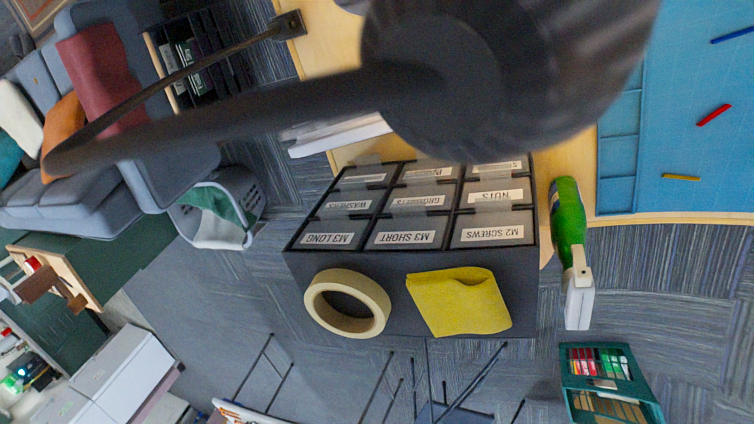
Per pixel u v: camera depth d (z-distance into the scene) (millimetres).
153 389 3842
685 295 1314
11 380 4102
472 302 348
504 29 53
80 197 1283
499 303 343
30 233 2009
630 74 74
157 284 3166
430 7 57
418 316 423
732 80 344
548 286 1574
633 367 1443
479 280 346
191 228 2083
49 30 2086
